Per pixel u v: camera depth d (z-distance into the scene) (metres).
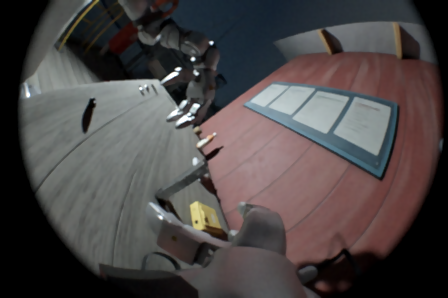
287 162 0.433
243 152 0.623
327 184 0.264
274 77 1.240
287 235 0.204
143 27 0.197
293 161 0.419
